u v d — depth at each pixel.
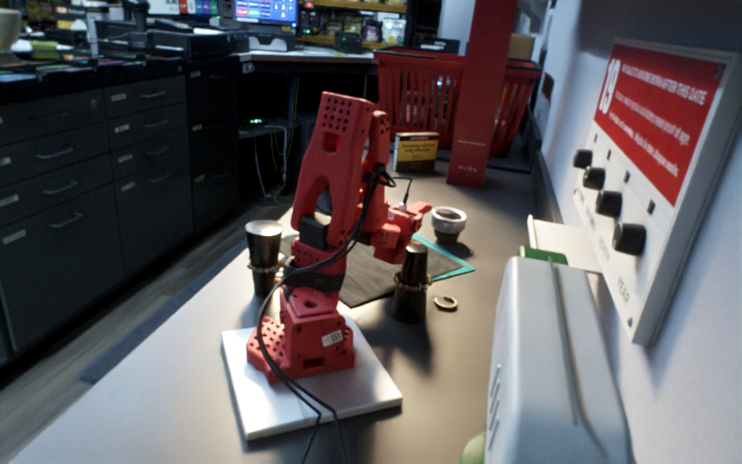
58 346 1.847
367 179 0.482
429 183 1.088
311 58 2.996
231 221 3.007
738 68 0.286
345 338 0.511
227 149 2.765
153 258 2.275
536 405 0.099
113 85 1.852
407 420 0.452
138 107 1.995
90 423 0.417
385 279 0.678
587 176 0.521
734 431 0.250
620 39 0.558
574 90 0.899
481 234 0.857
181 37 2.238
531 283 0.139
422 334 0.575
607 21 0.724
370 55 3.334
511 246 0.822
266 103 3.665
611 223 0.465
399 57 1.266
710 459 0.266
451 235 0.796
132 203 2.064
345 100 0.468
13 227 1.537
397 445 0.425
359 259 0.725
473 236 0.846
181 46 2.254
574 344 0.117
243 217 3.077
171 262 2.492
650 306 0.350
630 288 0.383
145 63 1.961
